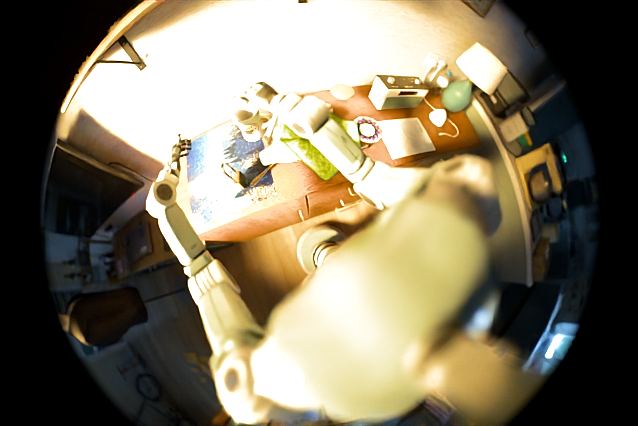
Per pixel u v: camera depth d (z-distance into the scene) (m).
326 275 0.111
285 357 0.075
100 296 0.280
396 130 0.583
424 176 0.195
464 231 0.078
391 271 0.081
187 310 1.158
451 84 0.516
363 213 1.368
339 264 0.108
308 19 0.273
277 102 0.262
